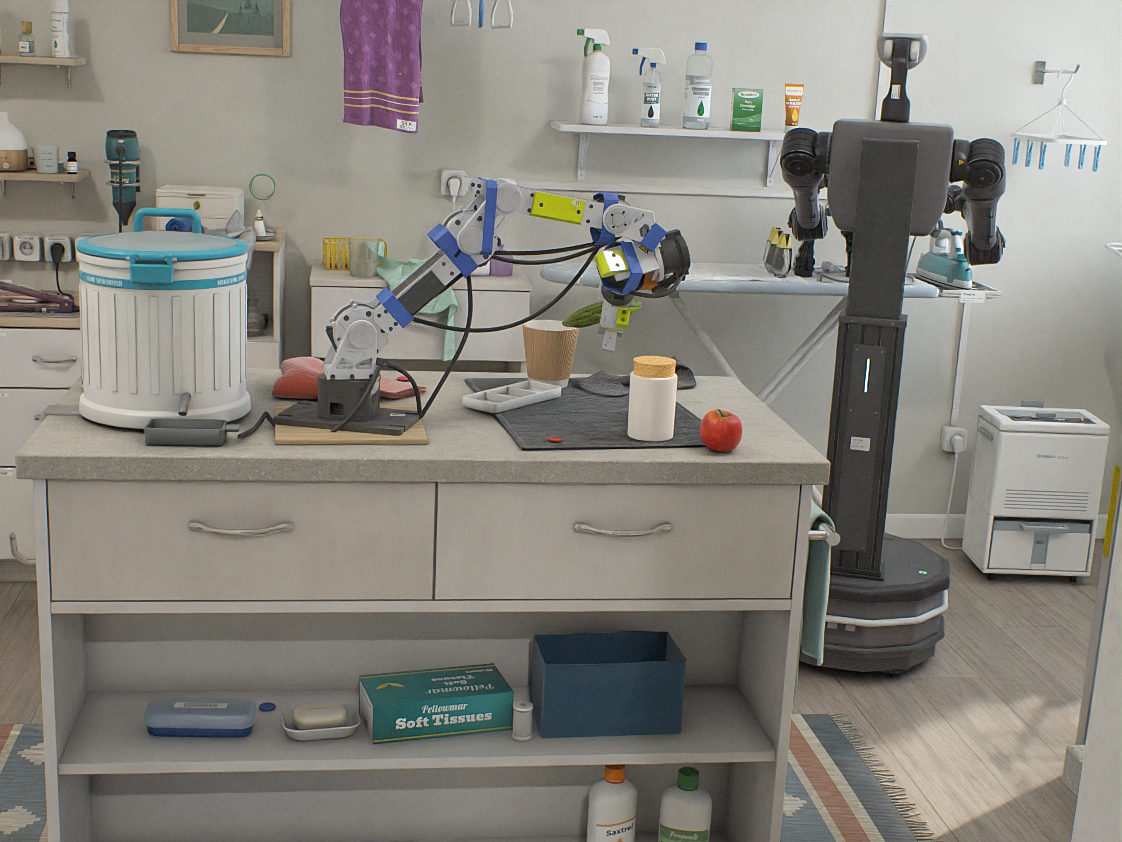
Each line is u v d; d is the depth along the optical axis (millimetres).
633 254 2384
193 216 2374
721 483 2275
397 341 4129
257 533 2182
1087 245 4734
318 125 4330
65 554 2185
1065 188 4677
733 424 2288
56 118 4229
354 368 2306
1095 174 4679
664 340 4628
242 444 2229
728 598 2348
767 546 2329
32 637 3761
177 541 2202
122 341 2237
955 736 3452
